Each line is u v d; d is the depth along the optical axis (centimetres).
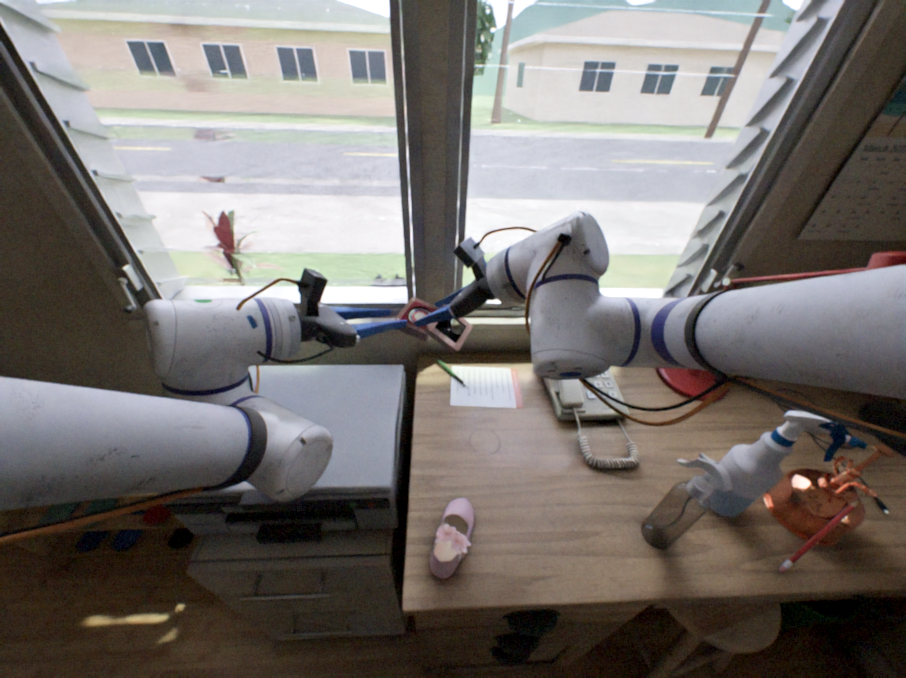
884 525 62.2
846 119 67.1
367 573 69.8
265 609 81.6
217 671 96.6
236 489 60.6
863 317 20.4
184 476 31.1
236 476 36.5
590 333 42.4
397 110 63.9
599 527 60.4
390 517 68.2
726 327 30.5
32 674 95.0
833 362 22.4
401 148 67.8
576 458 71.3
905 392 19.9
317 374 84.3
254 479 39.8
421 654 76.1
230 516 67.3
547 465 69.8
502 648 67.4
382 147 68.0
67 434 22.9
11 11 53.9
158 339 38.8
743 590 53.5
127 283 79.7
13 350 92.9
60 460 22.5
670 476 68.7
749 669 100.4
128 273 78.6
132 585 112.0
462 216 76.8
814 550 58.5
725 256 85.2
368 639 103.1
